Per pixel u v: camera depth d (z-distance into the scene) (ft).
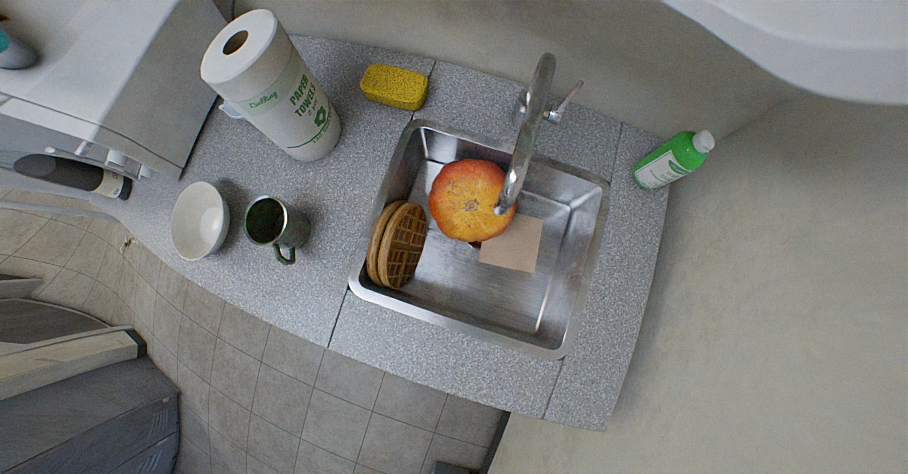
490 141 1.873
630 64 1.486
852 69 0.342
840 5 0.329
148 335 4.443
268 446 4.254
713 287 1.465
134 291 4.563
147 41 1.050
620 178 1.852
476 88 1.929
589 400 1.665
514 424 3.795
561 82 1.861
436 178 2.041
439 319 1.726
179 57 1.293
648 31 1.216
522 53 1.730
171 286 4.613
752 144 1.322
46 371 3.032
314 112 1.493
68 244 4.688
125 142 1.122
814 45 0.326
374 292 1.744
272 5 1.729
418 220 2.065
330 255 1.775
